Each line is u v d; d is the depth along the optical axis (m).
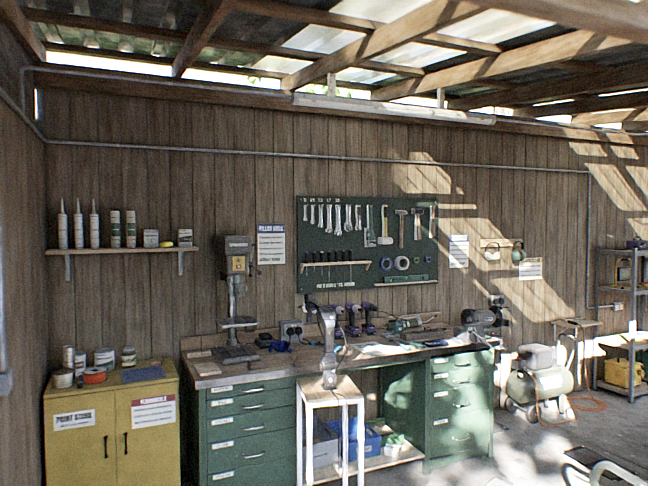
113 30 2.447
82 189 2.935
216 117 3.252
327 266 3.615
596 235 4.869
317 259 3.579
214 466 2.661
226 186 3.298
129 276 3.065
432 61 3.044
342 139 3.650
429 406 3.256
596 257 4.828
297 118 3.492
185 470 3.259
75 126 2.906
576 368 4.824
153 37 2.542
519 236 4.437
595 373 4.866
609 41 2.010
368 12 2.189
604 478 3.217
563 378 4.230
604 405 4.458
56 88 2.834
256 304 3.422
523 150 4.416
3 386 1.669
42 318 2.661
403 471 3.317
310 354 3.094
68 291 2.925
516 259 4.303
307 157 3.537
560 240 4.661
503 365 4.417
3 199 1.823
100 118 2.961
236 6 2.008
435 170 4.016
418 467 3.370
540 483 3.159
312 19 2.140
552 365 4.267
